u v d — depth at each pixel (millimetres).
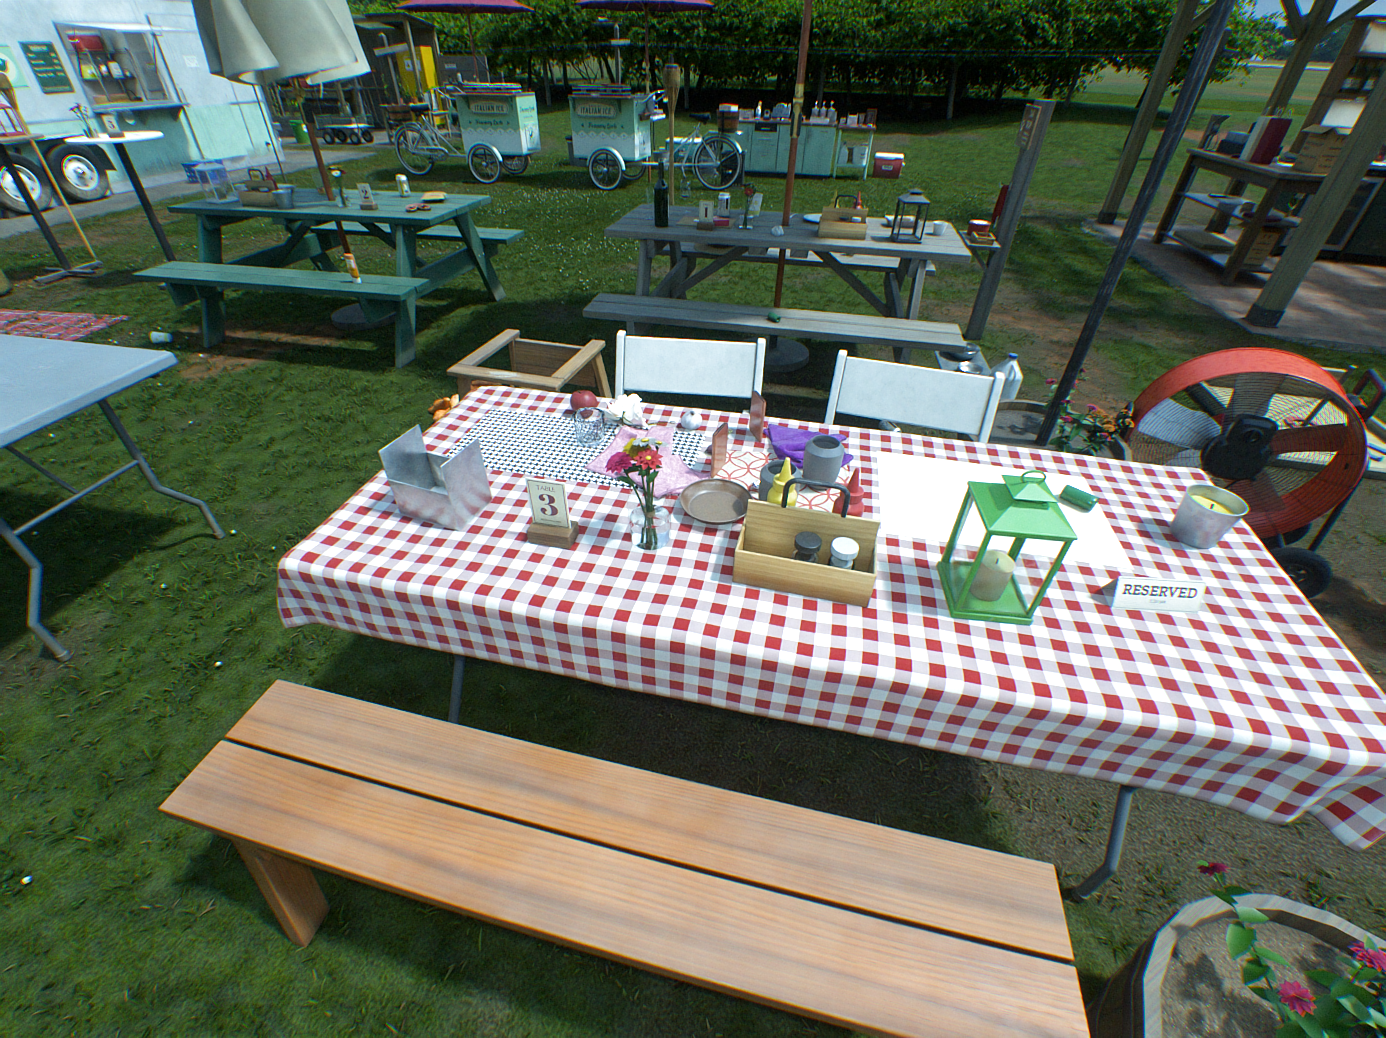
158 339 3741
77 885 1292
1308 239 3927
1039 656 921
